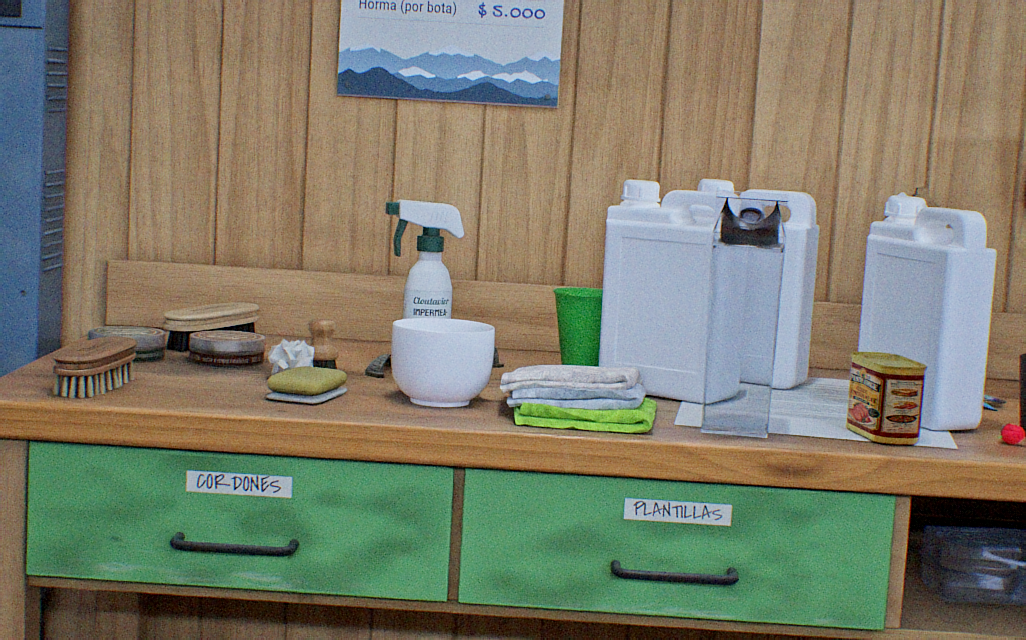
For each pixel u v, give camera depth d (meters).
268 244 2.318
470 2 2.262
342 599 1.792
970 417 1.870
